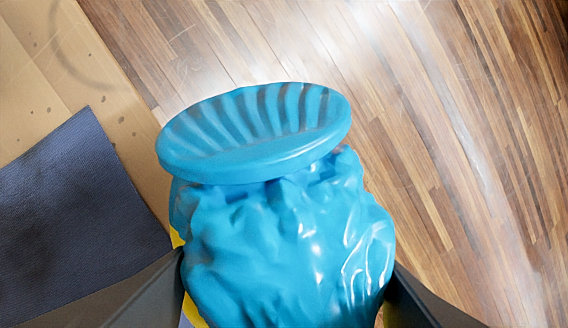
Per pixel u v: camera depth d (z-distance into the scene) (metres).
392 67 1.274
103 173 0.234
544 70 1.541
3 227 0.216
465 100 1.394
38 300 0.228
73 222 0.231
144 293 0.090
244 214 0.105
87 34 0.222
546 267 1.703
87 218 0.233
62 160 0.225
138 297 0.086
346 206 0.107
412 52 1.294
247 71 1.123
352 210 0.106
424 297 0.092
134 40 1.013
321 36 1.182
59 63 0.219
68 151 0.225
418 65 1.307
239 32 1.102
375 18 1.235
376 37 1.243
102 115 0.231
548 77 1.554
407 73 1.296
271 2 1.121
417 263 1.403
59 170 0.225
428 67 1.322
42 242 0.226
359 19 1.217
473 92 1.404
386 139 1.296
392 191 1.327
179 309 0.116
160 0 1.021
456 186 1.423
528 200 1.585
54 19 0.214
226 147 0.114
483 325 0.077
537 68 1.522
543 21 1.515
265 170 0.107
